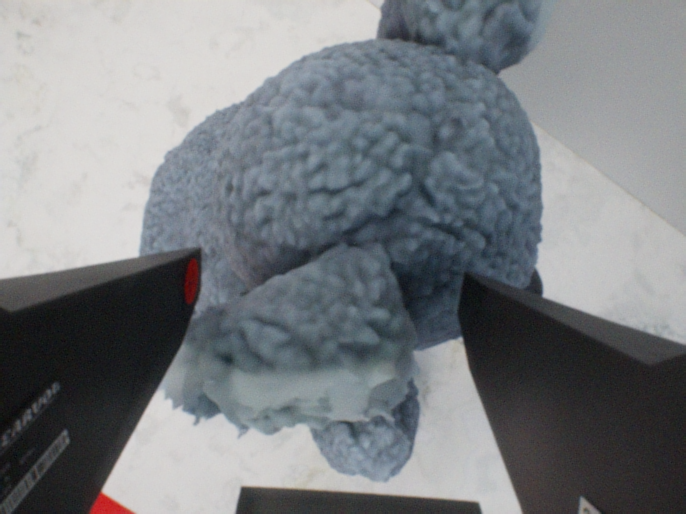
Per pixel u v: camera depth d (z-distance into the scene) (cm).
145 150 27.6
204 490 25.8
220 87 28.9
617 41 23.8
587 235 31.9
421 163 10.5
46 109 27.0
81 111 27.3
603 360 6.3
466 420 28.8
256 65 29.5
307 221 10.8
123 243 26.8
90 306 6.7
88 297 6.7
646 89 25.2
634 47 23.5
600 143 30.4
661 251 32.8
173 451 25.8
